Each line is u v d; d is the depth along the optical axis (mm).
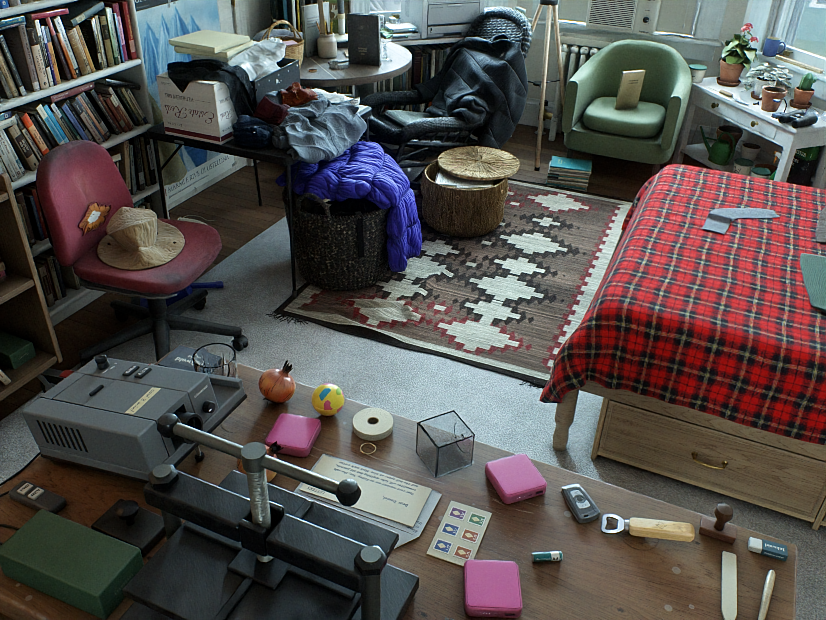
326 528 1111
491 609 1128
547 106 5261
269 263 3617
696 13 4625
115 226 2727
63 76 2907
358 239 3222
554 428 2684
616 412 2420
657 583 1202
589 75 4444
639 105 4517
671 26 4722
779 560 1246
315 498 1332
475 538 1264
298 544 983
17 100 2707
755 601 1179
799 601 2108
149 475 1062
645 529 1262
